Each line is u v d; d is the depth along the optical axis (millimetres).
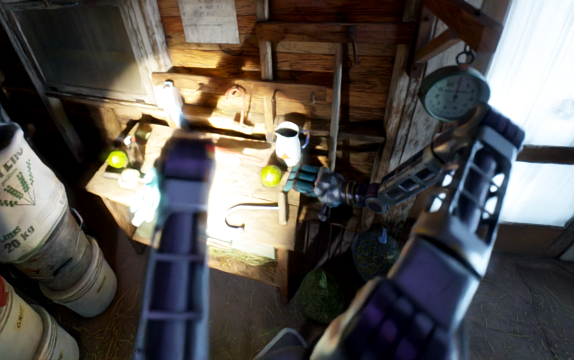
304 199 1661
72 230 1128
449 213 381
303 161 1500
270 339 1132
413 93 1009
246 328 1184
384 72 1101
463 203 403
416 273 335
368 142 1298
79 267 1143
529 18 775
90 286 1190
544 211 1075
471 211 391
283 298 1233
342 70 1159
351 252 1436
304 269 1395
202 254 372
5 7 1580
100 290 1252
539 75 838
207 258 353
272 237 939
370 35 939
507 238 1202
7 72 2129
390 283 340
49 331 965
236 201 1091
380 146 1225
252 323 1199
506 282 1139
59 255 1041
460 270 319
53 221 1015
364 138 1185
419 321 289
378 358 275
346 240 1501
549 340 920
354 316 317
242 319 1220
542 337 932
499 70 879
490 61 867
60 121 2033
